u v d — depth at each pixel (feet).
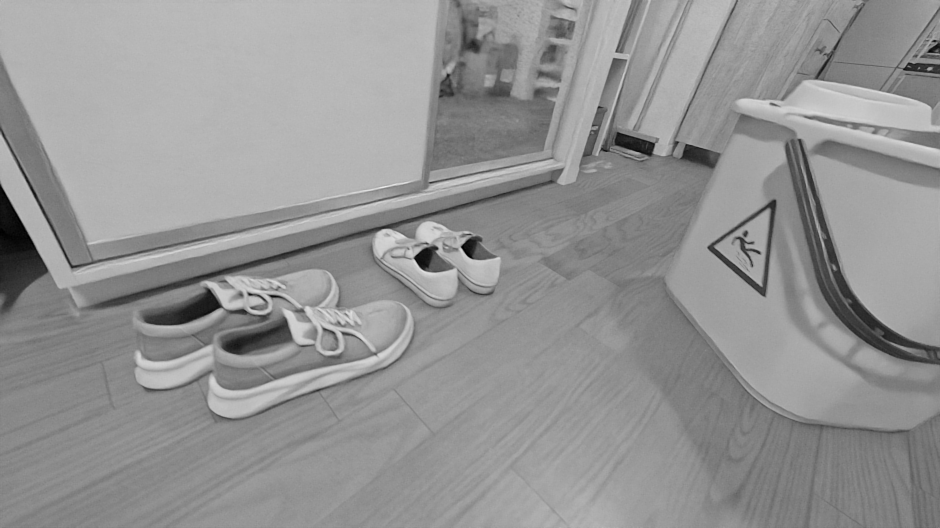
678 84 6.631
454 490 1.503
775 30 5.730
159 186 1.942
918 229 1.508
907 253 1.543
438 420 1.757
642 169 6.075
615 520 1.492
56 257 1.766
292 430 1.620
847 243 1.714
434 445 1.651
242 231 2.360
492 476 1.570
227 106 1.983
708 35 6.163
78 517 1.287
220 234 2.298
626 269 3.216
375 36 2.352
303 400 1.748
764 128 2.186
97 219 1.838
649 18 6.678
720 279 2.411
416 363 2.030
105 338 1.896
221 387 1.586
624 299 2.824
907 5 14.215
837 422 1.998
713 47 6.294
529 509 1.481
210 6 1.759
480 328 2.336
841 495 1.734
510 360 2.142
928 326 1.609
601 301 2.761
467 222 3.559
